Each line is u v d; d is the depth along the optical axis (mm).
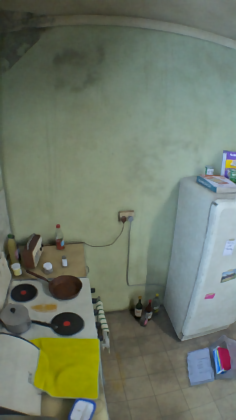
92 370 919
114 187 1915
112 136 1752
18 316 1096
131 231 2098
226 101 1766
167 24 1391
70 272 1653
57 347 1049
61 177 1809
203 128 1837
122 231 2083
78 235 2027
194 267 1717
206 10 1034
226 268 1622
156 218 2091
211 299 1733
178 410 1336
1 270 1313
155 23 1387
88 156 1782
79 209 1937
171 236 2193
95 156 1791
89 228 2018
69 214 1939
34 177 1769
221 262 1585
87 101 1615
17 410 582
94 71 1529
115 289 2332
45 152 1710
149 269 2302
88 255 2121
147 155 1856
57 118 1627
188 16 1198
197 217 1653
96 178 1861
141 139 1797
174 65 1589
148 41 1481
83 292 1456
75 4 1074
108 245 2070
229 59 1607
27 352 877
